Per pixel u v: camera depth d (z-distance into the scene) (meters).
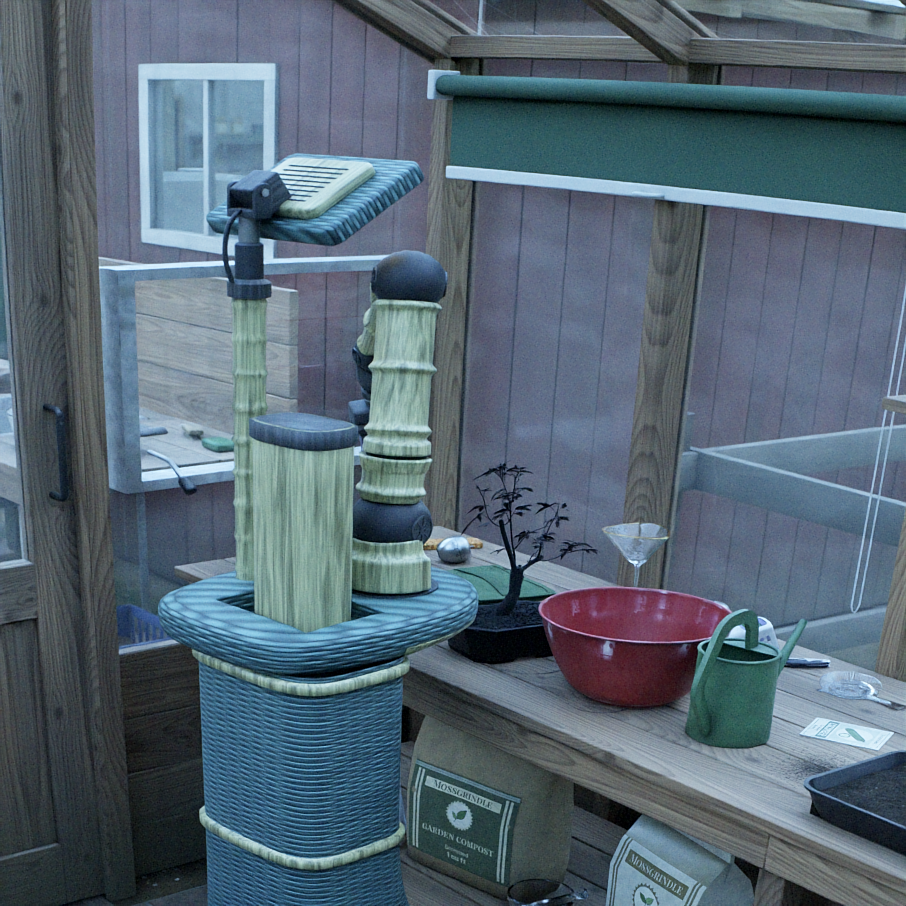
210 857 2.481
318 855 2.332
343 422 2.110
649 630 2.545
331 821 2.309
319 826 2.305
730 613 2.433
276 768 2.270
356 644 2.182
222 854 2.446
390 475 2.230
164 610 2.263
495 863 2.843
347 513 2.152
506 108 2.767
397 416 2.202
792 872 2.104
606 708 2.420
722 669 2.240
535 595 2.879
